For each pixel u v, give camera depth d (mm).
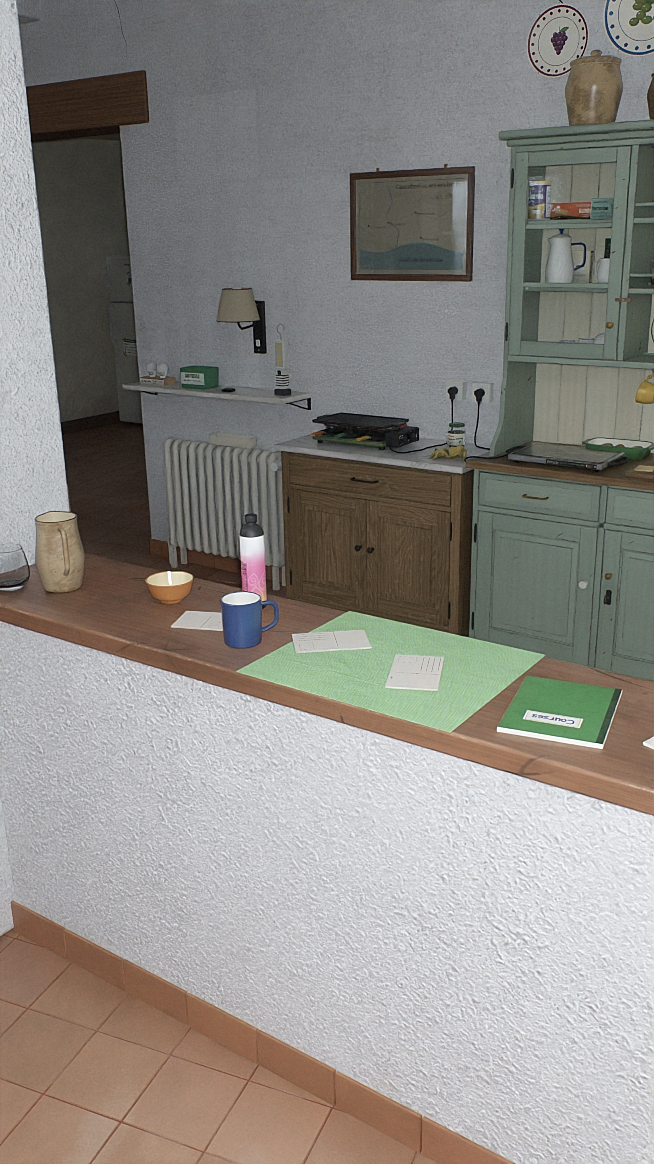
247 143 4829
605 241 3934
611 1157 1799
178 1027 2413
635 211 3638
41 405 2532
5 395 2440
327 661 1965
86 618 2214
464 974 1878
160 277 5368
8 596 2359
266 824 2074
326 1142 2100
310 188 4701
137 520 6701
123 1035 2392
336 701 1807
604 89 3629
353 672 1914
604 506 3803
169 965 2405
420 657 1967
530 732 1659
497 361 4408
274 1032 2248
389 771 1846
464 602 4391
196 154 5016
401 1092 2065
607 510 3799
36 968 2616
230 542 5434
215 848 2188
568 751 1613
